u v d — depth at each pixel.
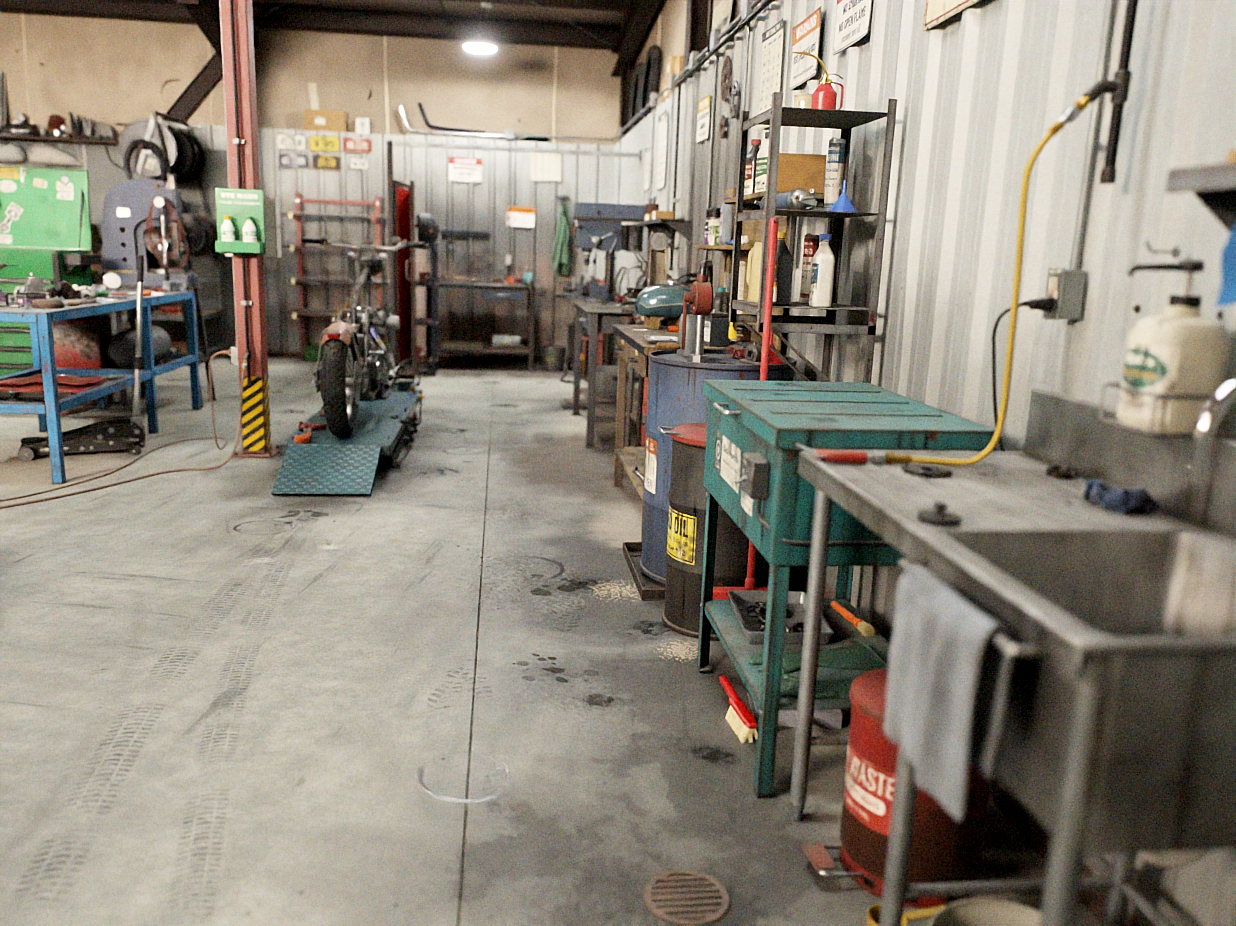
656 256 5.533
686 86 6.655
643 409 5.881
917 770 1.341
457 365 10.618
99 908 1.898
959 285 2.655
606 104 10.774
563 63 10.635
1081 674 1.140
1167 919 1.807
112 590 3.583
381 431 5.831
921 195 2.880
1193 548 1.564
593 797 2.345
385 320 6.242
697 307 3.532
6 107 10.095
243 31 5.347
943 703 1.292
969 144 2.608
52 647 3.075
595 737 2.634
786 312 4.257
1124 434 1.834
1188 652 1.108
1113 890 1.767
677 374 3.613
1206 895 1.709
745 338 4.485
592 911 1.941
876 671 2.147
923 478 1.900
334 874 2.025
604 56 10.669
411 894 1.972
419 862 2.075
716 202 5.681
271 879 2.002
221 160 10.259
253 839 2.133
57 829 2.143
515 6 9.816
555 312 11.077
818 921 1.936
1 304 5.161
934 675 1.300
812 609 2.156
